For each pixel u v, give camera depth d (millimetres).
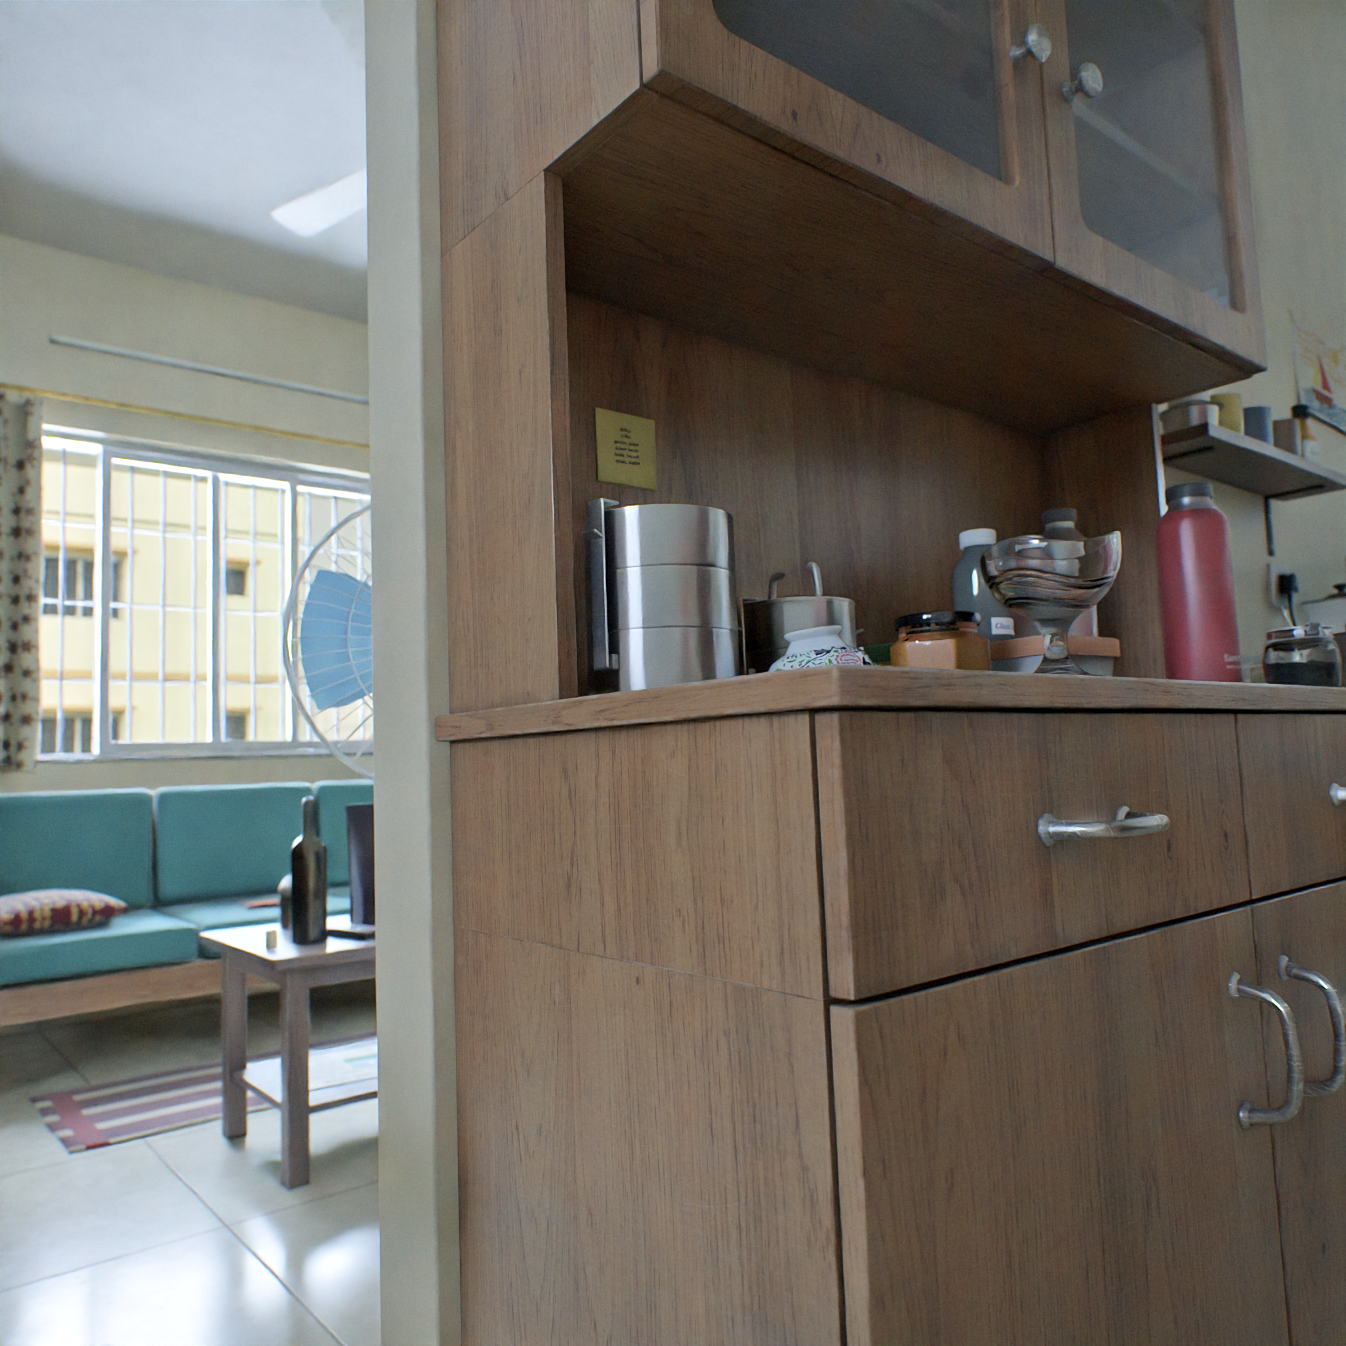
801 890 590
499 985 844
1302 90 2465
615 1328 712
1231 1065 822
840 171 849
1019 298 1095
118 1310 1631
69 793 3449
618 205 884
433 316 957
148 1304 1646
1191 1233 759
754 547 1171
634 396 1083
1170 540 1323
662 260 983
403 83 990
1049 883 688
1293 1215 865
